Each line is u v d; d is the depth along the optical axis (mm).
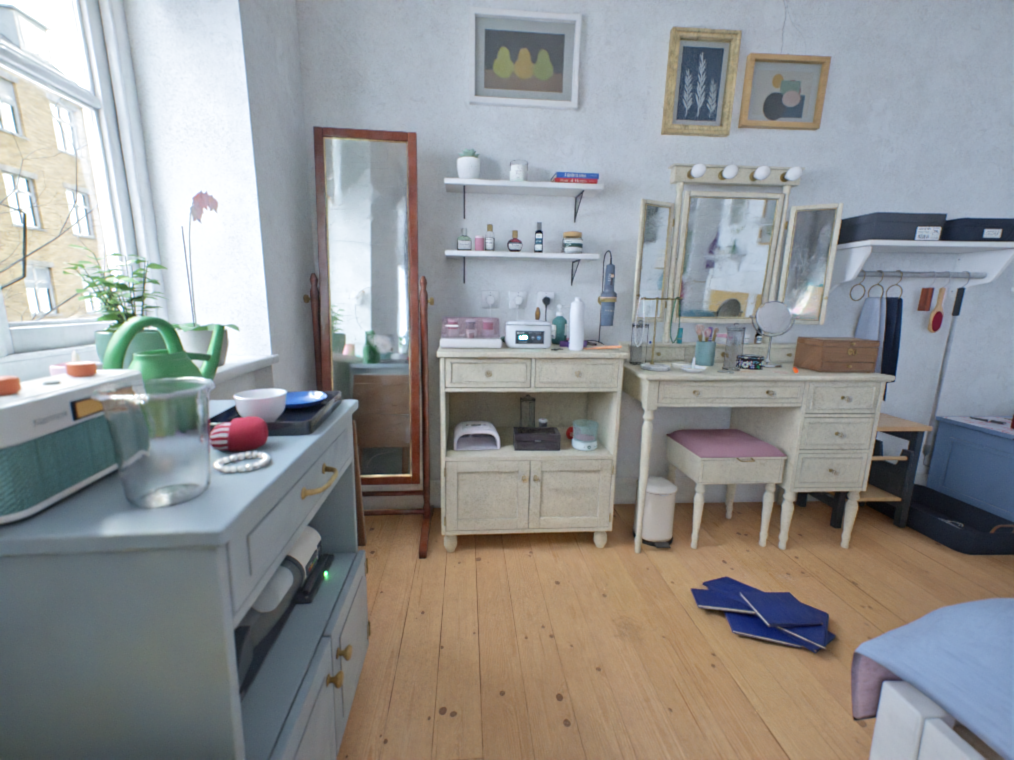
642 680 1220
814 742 1069
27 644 508
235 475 634
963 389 2301
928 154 2057
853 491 1849
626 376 1914
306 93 1802
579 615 1458
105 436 615
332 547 1137
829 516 2176
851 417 1775
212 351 970
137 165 1322
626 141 1937
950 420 2194
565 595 1554
